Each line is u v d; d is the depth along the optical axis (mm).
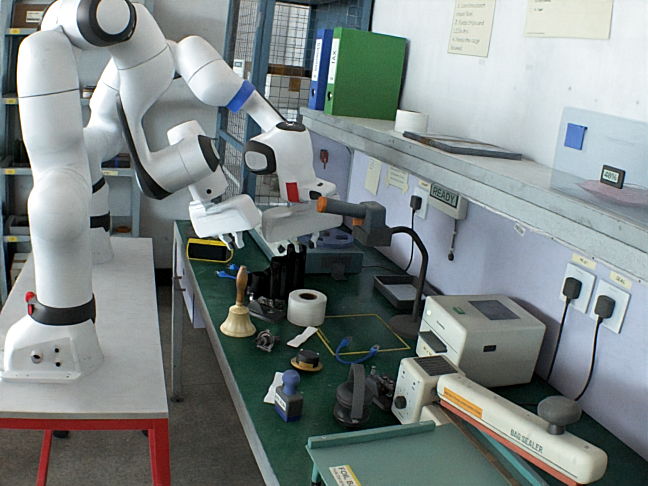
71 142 904
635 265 736
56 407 889
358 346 1297
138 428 935
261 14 2022
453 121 1675
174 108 3175
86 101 2600
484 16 1503
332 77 1853
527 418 739
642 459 924
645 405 940
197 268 1649
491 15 1472
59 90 850
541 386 1186
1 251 2659
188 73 1333
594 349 1056
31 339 948
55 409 882
